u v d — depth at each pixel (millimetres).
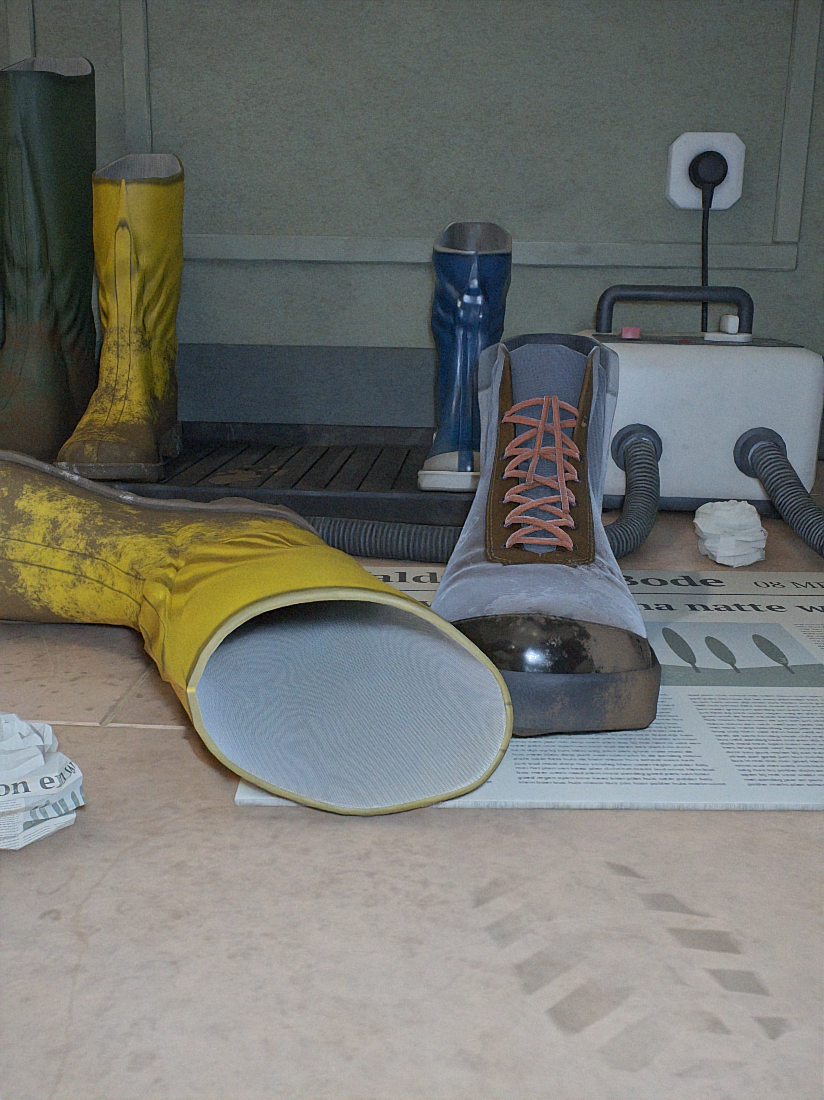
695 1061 288
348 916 351
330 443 1247
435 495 872
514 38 1170
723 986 319
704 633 624
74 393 1116
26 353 1065
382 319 1255
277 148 1214
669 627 633
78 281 1106
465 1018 304
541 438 570
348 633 558
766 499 925
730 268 1213
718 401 902
